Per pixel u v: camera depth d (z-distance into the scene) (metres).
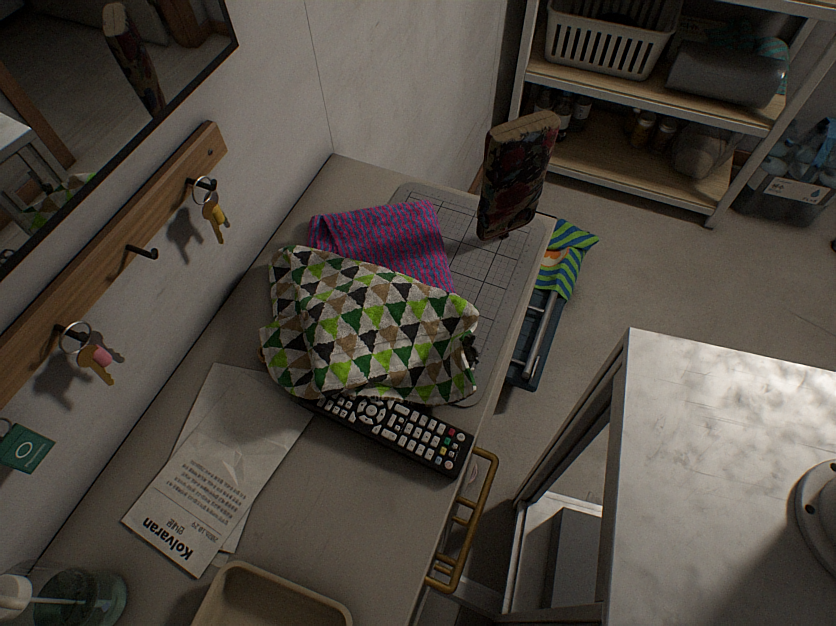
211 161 0.534
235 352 0.627
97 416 0.526
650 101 1.576
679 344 0.588
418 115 1.123
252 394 0.595
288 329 0.599
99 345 0.456
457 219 0.727
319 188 0.766
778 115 1.520
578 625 0.555
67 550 0.515
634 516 0.494
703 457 0.521
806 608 0.452
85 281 0.438
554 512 1.228
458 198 0.748
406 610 0.483
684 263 1.786
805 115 1.789
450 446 0.548
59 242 0.421
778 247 1.816
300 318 0.605
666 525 0.489
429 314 0.590
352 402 0.568
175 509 0.530
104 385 0.520
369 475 0.548
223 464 0.553
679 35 1.587
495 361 0.615
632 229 1.868
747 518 0.491
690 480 0.510
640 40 1.495
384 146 1.001
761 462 0.518
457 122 1.441
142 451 0.565
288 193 0.728
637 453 0.525
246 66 0.560
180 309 0.592
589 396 0.745
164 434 0.575
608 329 1.656
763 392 0.556
